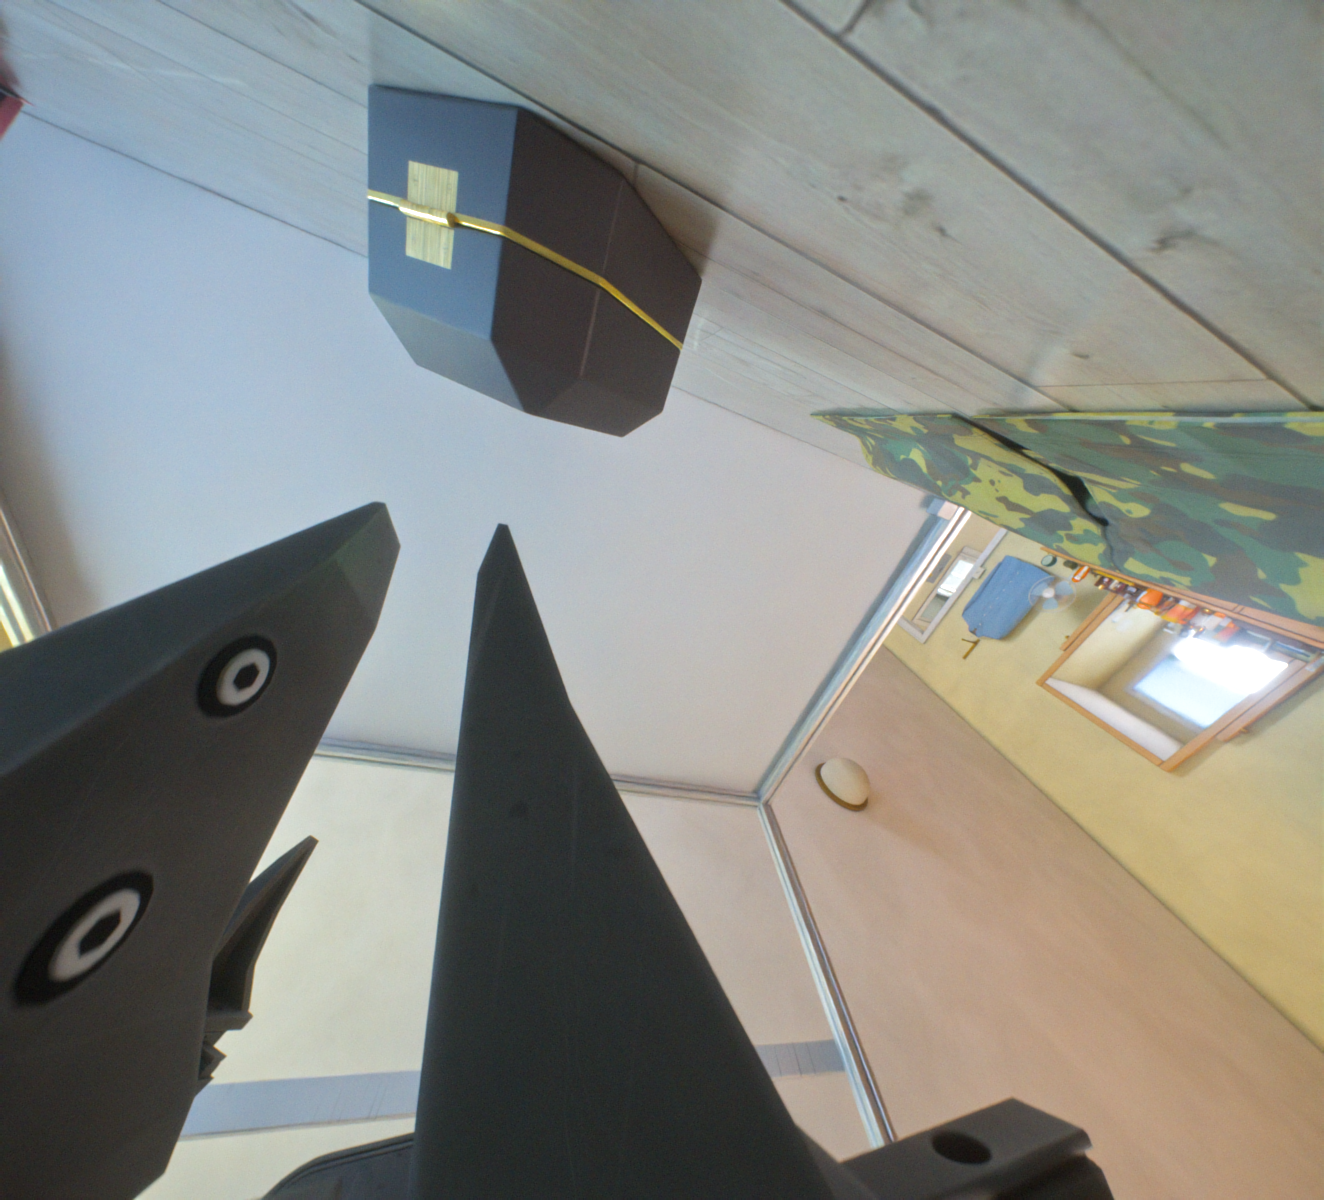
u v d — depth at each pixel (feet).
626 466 1.907
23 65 0.631
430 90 0.266
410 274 0.313
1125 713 8.864
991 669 12.006
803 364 0.575
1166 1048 5.258
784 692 2.776
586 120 0.235
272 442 1.677
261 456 1.696
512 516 1.953
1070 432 0.402
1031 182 0.164
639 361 0.378
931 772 9.133
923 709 12.031
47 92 0.766
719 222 0.288
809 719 2.895
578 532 2.034
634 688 2.584
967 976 5.177
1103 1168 3.936
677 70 0.177
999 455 0.583
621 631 2.358
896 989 4.733
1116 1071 4.784
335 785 4.562
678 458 1.920
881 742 9.524
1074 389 0.328
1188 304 0.195
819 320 0.393
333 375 1.593
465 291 0.295
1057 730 10.135
